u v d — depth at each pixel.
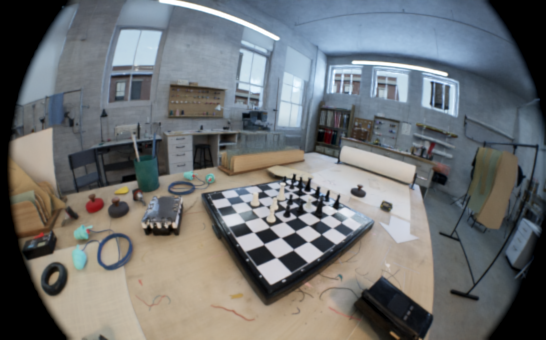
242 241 0.250
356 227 0.314
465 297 0.447
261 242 0.254
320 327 0.133
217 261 0.226
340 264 0.243
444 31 1.314
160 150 2.535
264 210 0.352
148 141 1.853
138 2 0.998
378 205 0.475
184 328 0.105
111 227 0.207
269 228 0.293
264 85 4.054
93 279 0.092
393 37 2.688
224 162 0.638
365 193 0.527
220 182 0.524
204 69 2.628
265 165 0.710
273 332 0.126
